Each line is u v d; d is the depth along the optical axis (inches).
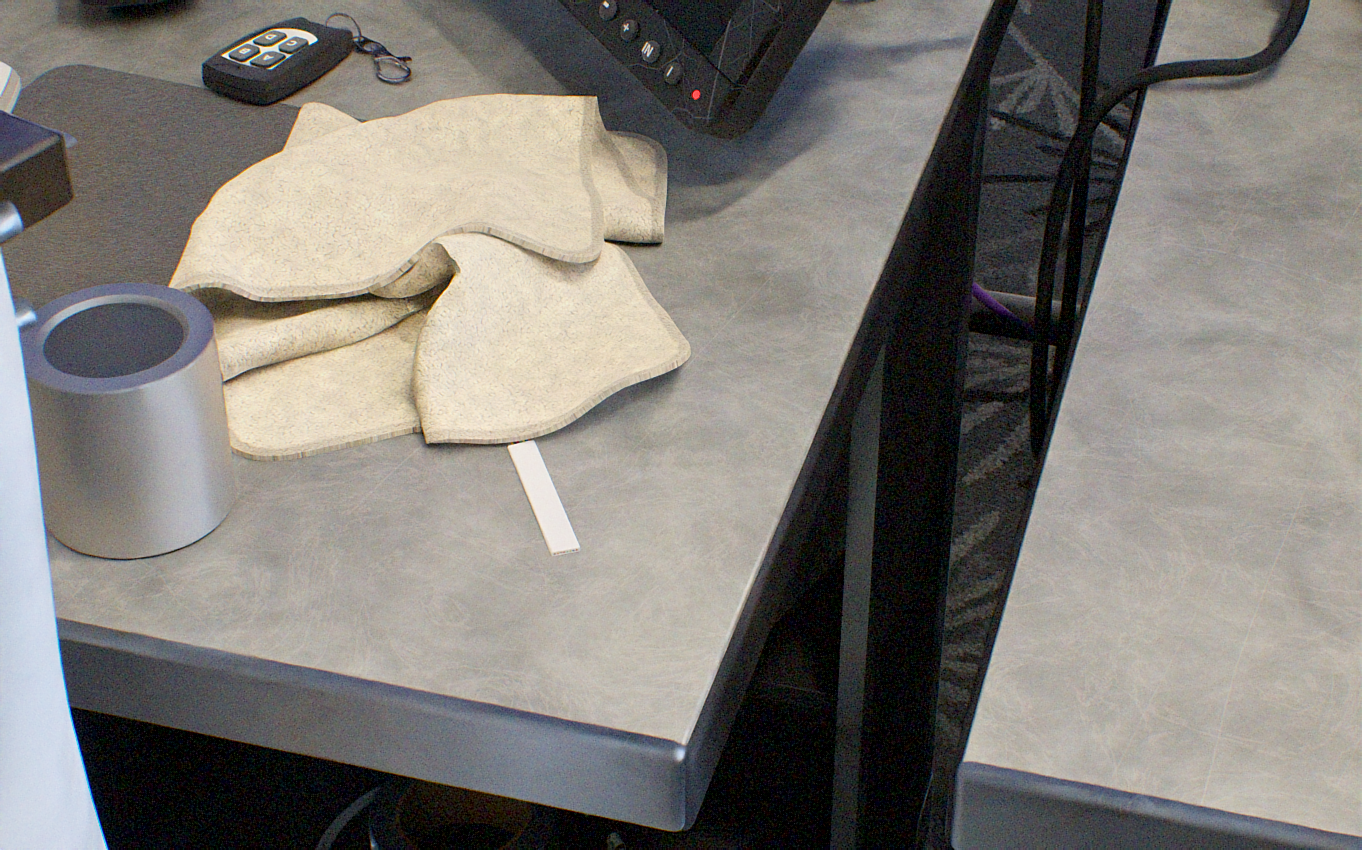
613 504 29.81
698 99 34.19
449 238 31.64
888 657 46.72
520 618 28.03
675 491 30.04
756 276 34.14
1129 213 35.68
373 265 32.52
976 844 26.56
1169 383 32.09
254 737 27.87
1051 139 97.81
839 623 47.14
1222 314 33.47
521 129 36.17
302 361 32.11
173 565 28.75
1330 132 37.77
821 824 58.51
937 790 67.33
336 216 33.04
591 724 26.57
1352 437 31.14
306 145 34.04
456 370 31.24
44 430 27.93
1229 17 41.03
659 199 35.67
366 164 33.97
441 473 30.29
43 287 33.54
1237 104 38.49
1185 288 34.01
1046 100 100.52
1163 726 26.66
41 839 17.60
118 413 27.53
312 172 33.54
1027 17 106.83
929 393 46.21
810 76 39.10
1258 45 40.18
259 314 32.75
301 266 32.30
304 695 27.23
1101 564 28.96
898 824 53.23
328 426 30.92
